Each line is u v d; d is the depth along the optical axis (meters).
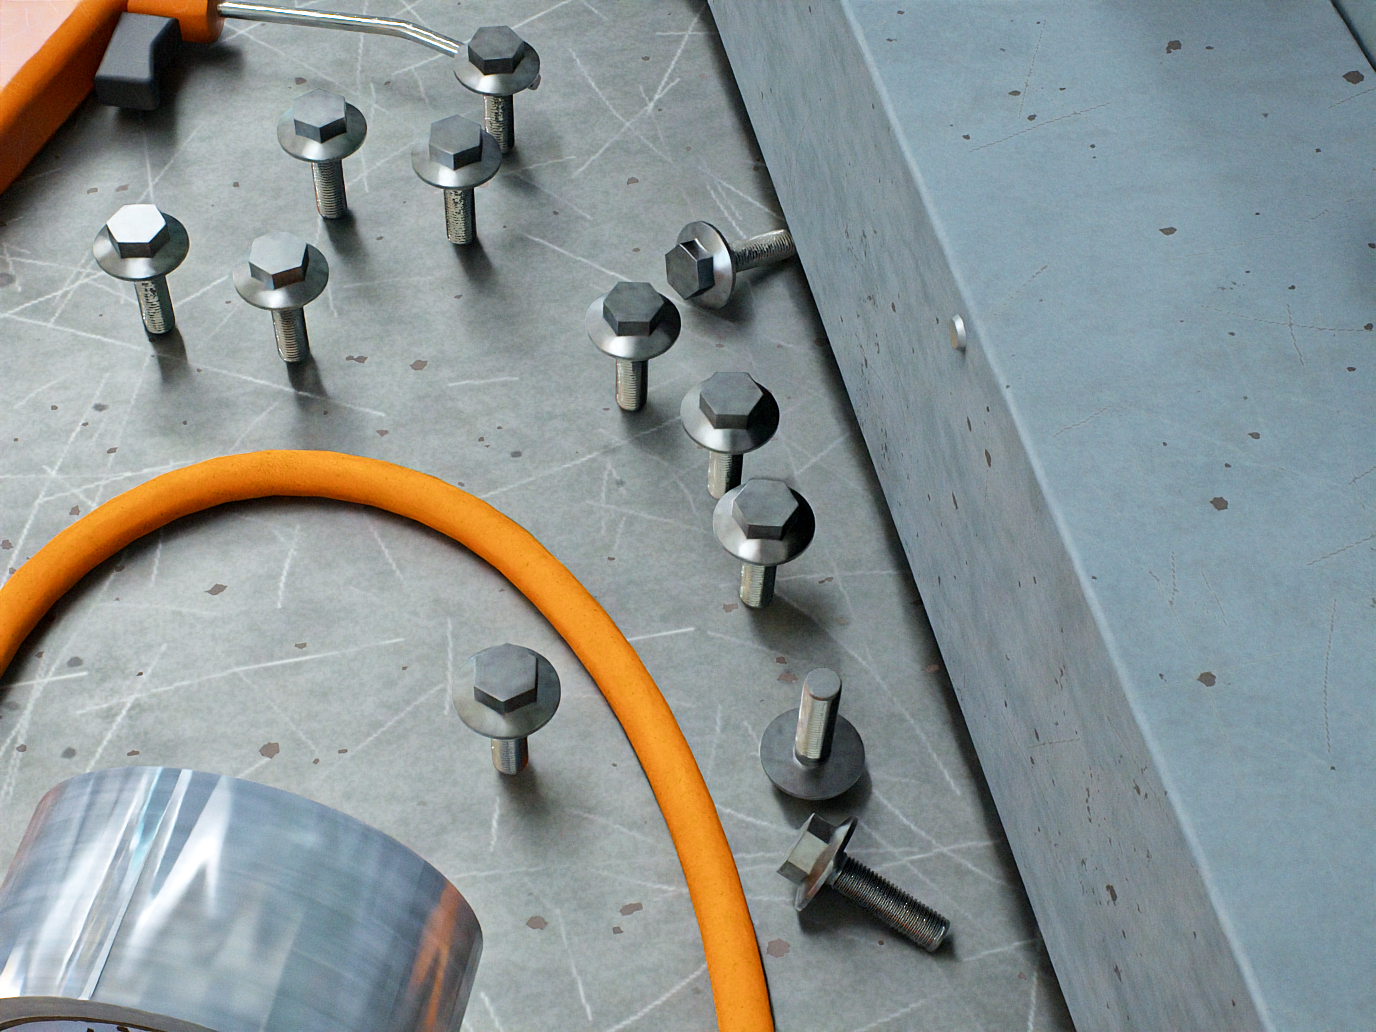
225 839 0.458
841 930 0.570
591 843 0.583
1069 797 0.447
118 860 0.456
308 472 0.639
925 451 0.510
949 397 0.484
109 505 0.628
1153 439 0.440
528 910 0.570
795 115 0.581
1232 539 0.426
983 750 0.503
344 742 0.599
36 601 0.610
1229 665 0.408
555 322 0.694
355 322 0.691
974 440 0.471
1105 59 0.509
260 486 0.639
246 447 0.659
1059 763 0.449
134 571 0.631
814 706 0.563
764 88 0.611
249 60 0.763
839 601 0.633
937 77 0.503
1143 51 0.511
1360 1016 0.366
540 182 0.732
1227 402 0.447
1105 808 0.426
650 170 0.737
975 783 0.598
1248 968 0.371
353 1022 0.452
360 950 0.459
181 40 0.749
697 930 0.568
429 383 0.677
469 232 0.709
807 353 0.690
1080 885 0.449
